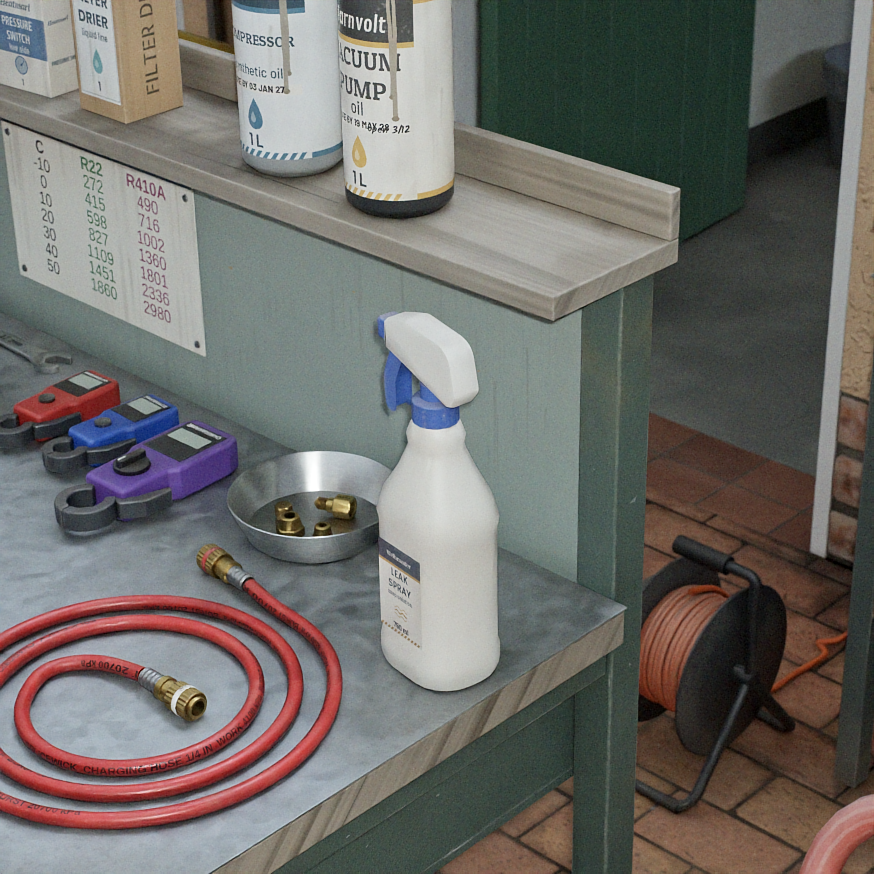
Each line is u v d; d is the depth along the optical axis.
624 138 4.171
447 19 1.498
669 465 3.593
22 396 1.964
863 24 2.890
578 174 1.543
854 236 3.033
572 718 1.712
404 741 1.460
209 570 1.651
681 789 2.780
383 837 1.566
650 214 1.506
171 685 1.489
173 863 1.345
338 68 1.617
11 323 2.116
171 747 1.458
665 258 1.505
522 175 1.586
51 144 1.989
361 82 1.503
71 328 2.088
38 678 1.521
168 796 1.406
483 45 3.751
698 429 3.712
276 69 1.588
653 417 3.758
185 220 1.876
